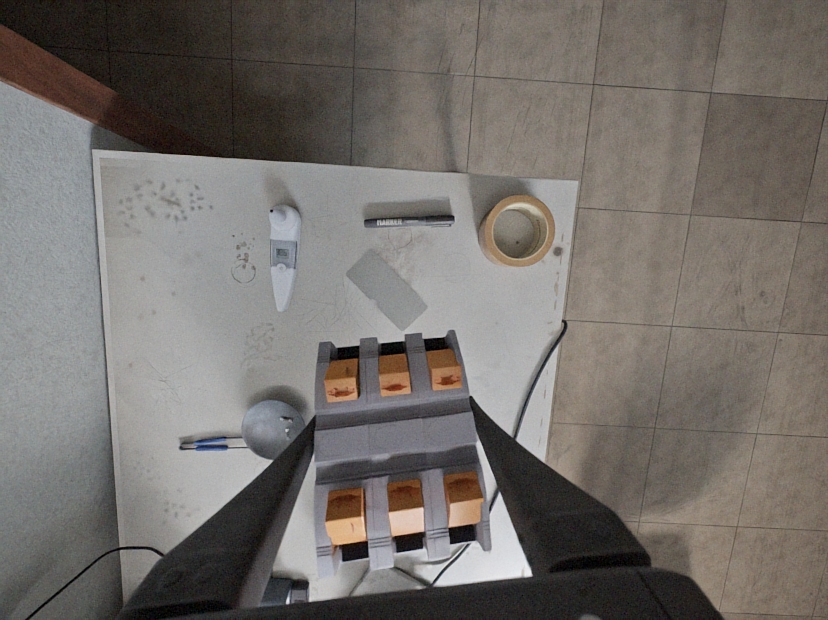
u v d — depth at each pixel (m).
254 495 0.103
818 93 1.162
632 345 1.281
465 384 0.151
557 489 0.096
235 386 0.512
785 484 1.366
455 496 0.126
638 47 1.137
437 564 0.557
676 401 1.313
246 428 0.496
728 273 1.245
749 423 1.328
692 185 1.201
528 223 0.482
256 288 0.492
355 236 0.482
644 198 1.206
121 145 0.531
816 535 1.399
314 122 1.162
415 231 0.482
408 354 0.159
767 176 1.199
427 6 1.115
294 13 1.115
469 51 1.135
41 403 0.436
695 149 1.184
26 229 0.408
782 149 1.186
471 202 0.477
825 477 1.364
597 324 1.268
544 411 0.522
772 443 1.341
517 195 0.430
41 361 0.433
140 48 1.125
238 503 0.100
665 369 1.295
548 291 0.496
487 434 0.130
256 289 0.492
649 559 0.077
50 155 0.430
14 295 0.399
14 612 0.419
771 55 1.144
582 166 1.189
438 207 0.478
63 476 0.470
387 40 1.128
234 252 0.484
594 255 1.232
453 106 1.158
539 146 1.178
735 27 1.131
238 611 0.064
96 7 1.107
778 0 1.121
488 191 0.475
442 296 0.495
